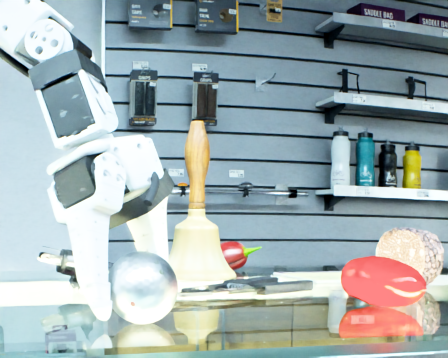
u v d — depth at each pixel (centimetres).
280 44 236.1
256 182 244.2
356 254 257.3
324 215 253.1
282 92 239.7
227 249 74.7
